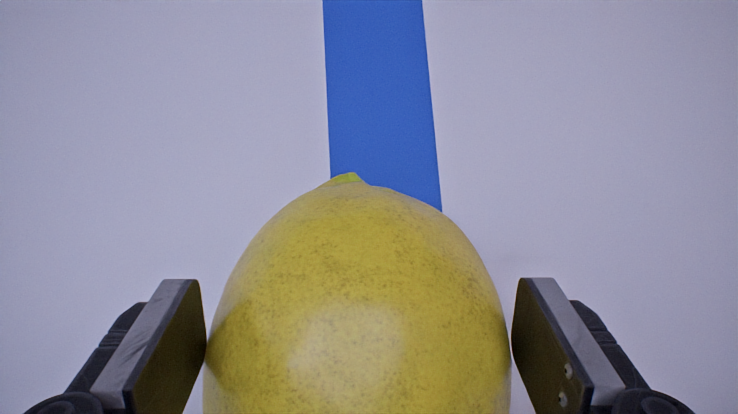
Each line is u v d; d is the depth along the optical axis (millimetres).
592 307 177
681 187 189
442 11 201
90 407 79
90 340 166
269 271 113
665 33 204
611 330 176
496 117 192
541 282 114
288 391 101
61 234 174
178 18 195
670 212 187
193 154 183
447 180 185
